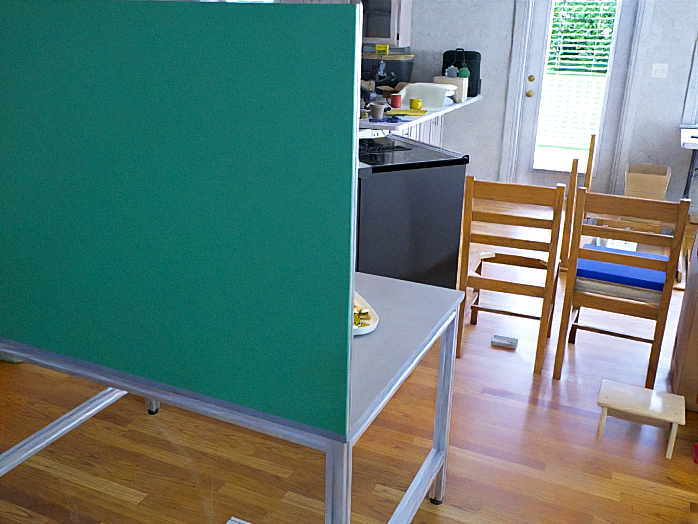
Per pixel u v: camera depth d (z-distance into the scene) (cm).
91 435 269.3
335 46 113.8
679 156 590.2
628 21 586.1
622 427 282.5
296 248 129.1
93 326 160.0
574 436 275.5
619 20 588.1
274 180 126.7
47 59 141.6
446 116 663.6
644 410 261.9
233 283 138.2
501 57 626.3
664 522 229.7
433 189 342.6
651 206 276.6
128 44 131.7
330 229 124.7
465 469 253.6
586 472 253.8
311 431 141.8
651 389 300.8
